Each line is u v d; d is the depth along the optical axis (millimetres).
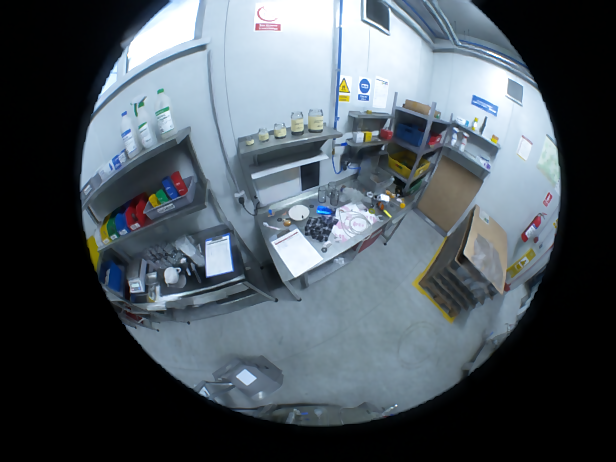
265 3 271
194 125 520
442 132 1544
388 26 604
